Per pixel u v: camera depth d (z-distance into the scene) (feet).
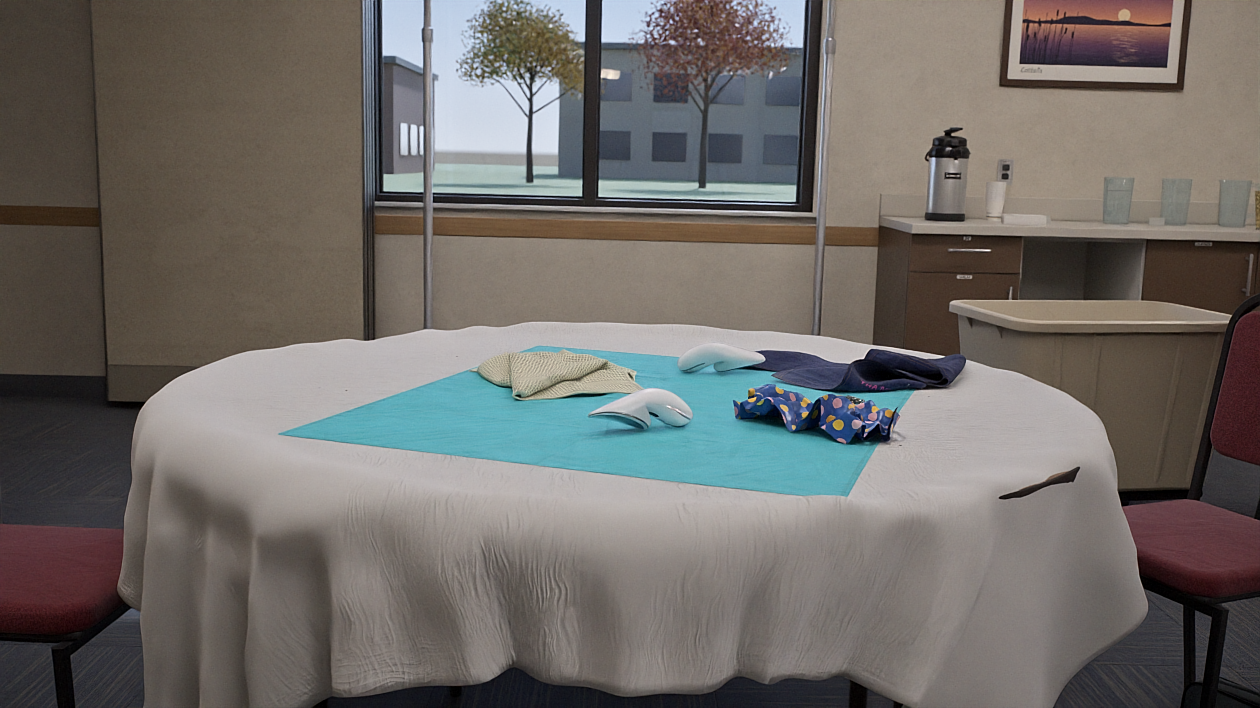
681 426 6.008
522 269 17.909
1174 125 17.719
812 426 5.987
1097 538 5.547
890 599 4.658
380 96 17.766
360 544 4.533
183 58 16.501
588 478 5.007
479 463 5.203
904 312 16.191
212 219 16.847
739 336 8.961
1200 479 8.425
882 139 17.688
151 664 5.376
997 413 6.548
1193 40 17.532
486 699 8.441
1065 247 17.931
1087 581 5.609
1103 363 11.887
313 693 4.822
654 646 4.367
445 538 4.407
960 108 17.635
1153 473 12.316
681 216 17.821
